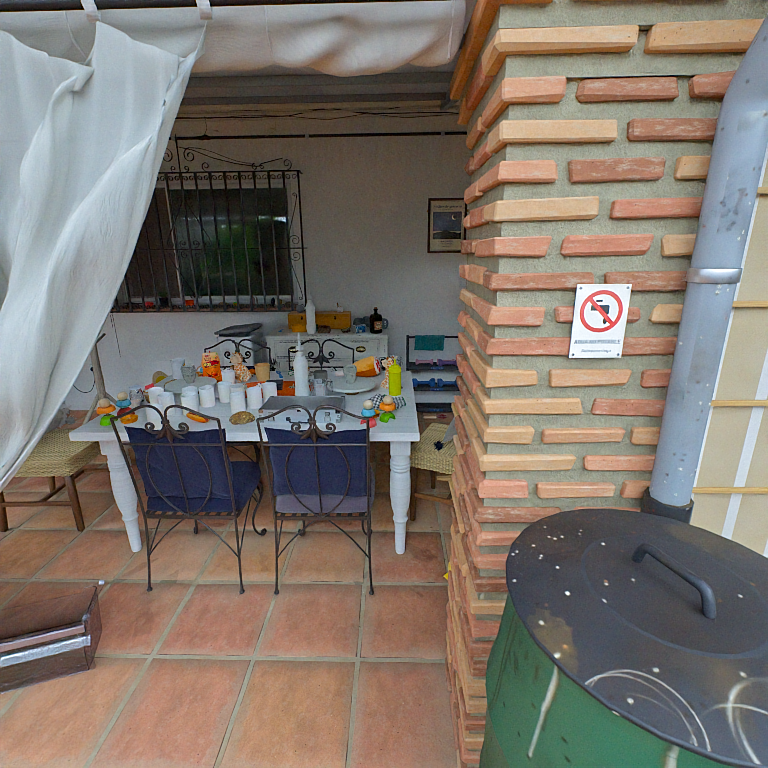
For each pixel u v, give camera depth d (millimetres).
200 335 4298
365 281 4109
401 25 833
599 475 1006
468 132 1159
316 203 3924
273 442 1887
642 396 950
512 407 949
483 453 1000
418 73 2414
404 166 3819
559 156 820
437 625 1914
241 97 3316
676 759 490
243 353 3880
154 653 1797
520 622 665
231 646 1824
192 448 1907
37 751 1448
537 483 1012
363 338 3596
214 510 2066
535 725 619
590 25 733
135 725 1524
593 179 819
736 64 760
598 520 839
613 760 529
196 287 4022
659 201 822
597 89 775
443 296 4130
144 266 4290
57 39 863
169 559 2340
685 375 847
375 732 1493
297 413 2102
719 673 530
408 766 1394
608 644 575
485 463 987
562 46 742
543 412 952
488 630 1121
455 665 1461
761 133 715
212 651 1802
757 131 712
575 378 926
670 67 764
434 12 822
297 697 1612
